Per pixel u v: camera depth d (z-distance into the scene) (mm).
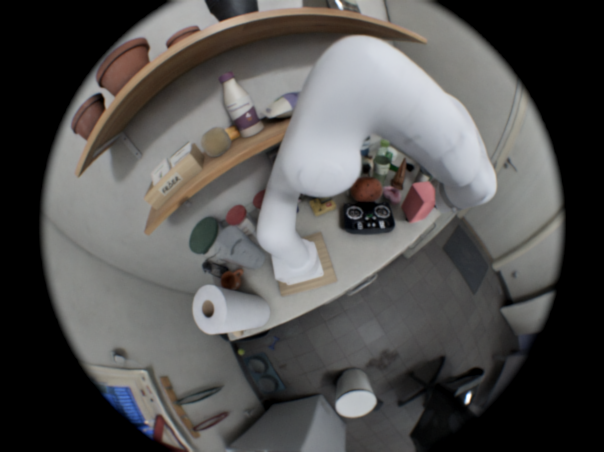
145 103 157
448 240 1139
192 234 527
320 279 471
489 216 765
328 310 1173
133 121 172
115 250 372
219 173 306
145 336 383
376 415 447
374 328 990
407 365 697
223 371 734
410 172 616
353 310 1121
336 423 421
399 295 1071
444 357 552
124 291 411
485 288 698
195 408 245
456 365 440
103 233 277
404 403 410
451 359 518
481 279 770
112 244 343
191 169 299
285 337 1114
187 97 241
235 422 323
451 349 584
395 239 483
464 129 56
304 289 465
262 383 861
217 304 276
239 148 316
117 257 399
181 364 475
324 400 655
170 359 432
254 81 303
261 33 138
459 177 89
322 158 108
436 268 1064
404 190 574
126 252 432
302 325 1148
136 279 556
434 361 602
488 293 648
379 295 1126
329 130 89
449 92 220
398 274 1167
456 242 1090
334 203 593
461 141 62
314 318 1161
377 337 939
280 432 270
